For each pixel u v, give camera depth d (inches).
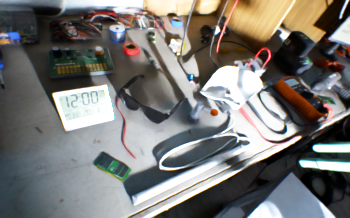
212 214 43.73
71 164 14.35
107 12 26.72
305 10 39.63
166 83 22.53
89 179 13.98
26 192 12.60
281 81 25.71
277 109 24.19
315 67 34.35
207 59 27.87
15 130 15.01
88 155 15.07
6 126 15.05
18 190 12.57
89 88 15.34
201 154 17.48
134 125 17.81
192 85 23.38
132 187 14.30
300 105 24.53
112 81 20.74
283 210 23.11
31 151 14.29
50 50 21.60
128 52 23.99
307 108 23.81
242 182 50.57
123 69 22.37
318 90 27.48
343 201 53.98
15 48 20.57
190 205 43.89
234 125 20.73
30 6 24.31
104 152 15.52
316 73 32.95
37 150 14.43
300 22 41.02
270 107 24.13
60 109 14.88
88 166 14.54
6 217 11.57
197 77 24.62
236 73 23.17
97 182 13.97
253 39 32.56
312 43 27.81
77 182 13.67
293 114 24.29
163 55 25.99
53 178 13.48
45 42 22.25
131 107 18.54
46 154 14.40
